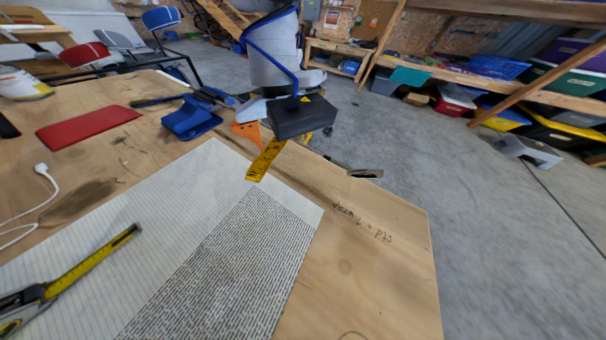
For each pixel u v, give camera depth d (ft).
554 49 4.981
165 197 1.058
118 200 1.014
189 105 1.585
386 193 1.257
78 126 1.468
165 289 0.732
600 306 2.300
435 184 3.766
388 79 7.120
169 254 0.831
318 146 4.411
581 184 4.261
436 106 6.925
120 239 0.843
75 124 1.485
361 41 8.439
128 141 1.414
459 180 3.940
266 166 0.615
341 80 8.971
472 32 6.281
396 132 5.353
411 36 7.753
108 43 2.421
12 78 1.565
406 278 0.852
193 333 0.644
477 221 3.139
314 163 1.428
